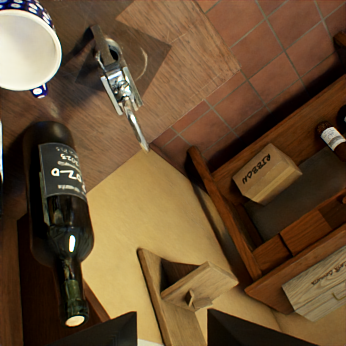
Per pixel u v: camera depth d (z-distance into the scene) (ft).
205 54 1.977
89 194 3.495
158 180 5.351
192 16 1.820
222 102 6.149
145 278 3.353
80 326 1.691
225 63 2.051
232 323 0.274
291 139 6.116
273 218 6.582
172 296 3.204
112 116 2.053
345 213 4.607
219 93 6.012
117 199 3.907
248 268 5.029
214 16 5.137
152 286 3.265
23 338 1.853
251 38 5.535
